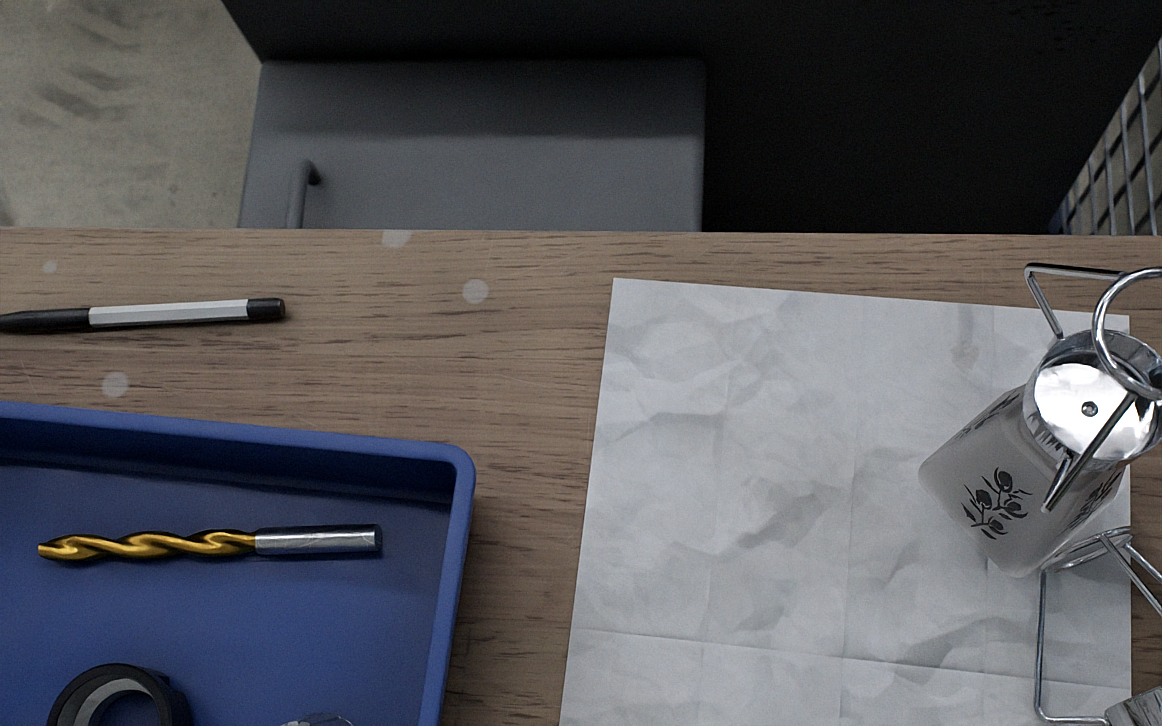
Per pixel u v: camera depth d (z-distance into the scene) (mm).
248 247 555
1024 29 921
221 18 1652
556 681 485
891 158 1122
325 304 543
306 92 995
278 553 501
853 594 482
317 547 497
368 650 493
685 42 962
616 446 510
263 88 1000
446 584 455
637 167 945
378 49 995
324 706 488
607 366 521
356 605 499
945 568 482
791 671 476
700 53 975
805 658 477
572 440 513
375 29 968
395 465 483
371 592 500
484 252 543
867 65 979
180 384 539
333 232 553
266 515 514
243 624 501
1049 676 466
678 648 483
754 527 494
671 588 490
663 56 976
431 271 543
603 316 528
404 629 494
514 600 496
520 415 519
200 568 510
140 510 520
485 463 514
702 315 523
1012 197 1182
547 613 493
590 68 975
